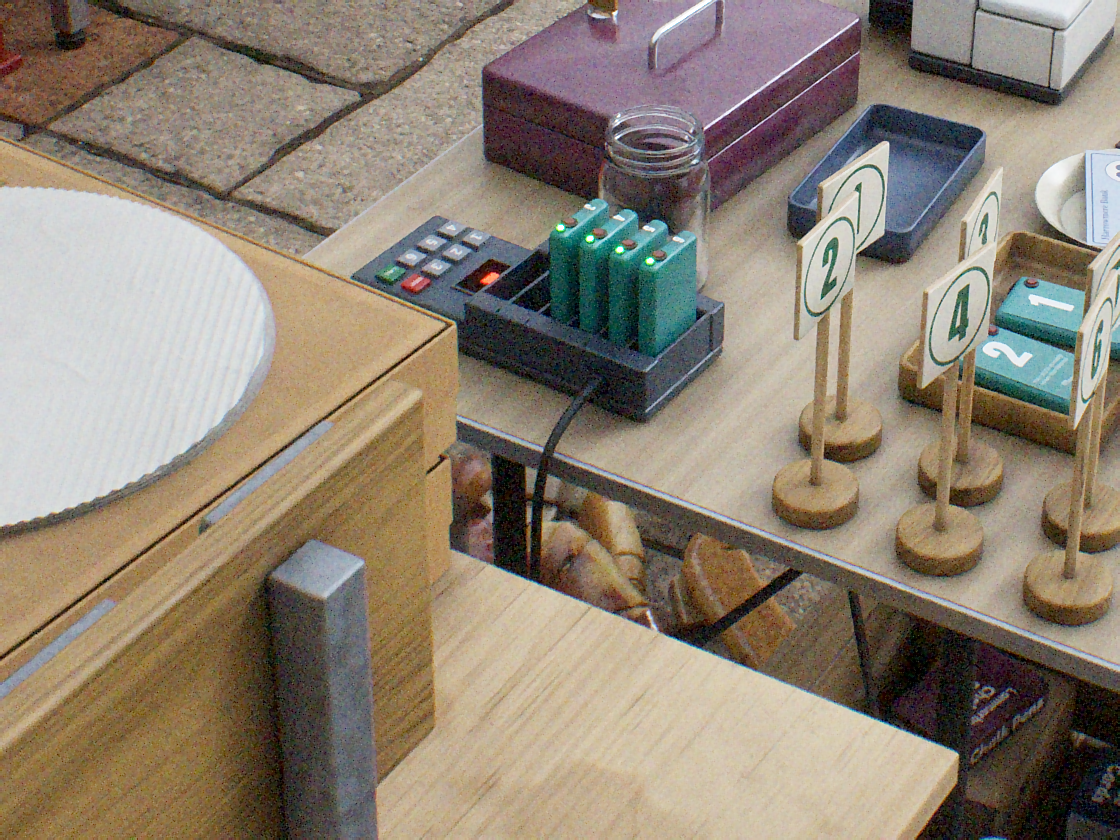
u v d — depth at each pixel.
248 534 0.938
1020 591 1.776
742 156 2.153
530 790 1.423
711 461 1.875
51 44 3.808
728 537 1.828
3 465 1.317
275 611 0.956
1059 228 2.104
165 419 1.355
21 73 3.737
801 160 2.213
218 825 0.967
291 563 0.956
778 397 1.940
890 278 2.075
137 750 0.911
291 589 0.947
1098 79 2.350
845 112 2.281
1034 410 1.896
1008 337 1.984
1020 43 2.291
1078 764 2.695
